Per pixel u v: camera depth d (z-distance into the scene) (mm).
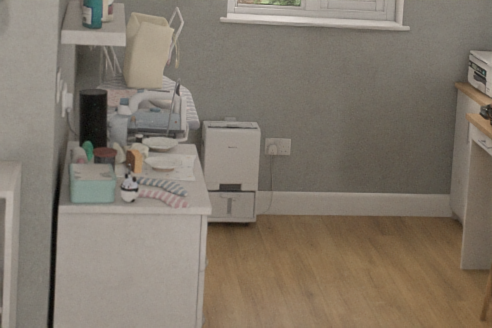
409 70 6813
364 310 5433
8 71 3514
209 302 5386
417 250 6315
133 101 4526
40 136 3555
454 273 6008
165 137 4530
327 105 6741
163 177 3997
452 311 5502
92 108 4201
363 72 6761
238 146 6404
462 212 6661
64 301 3679
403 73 6808
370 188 6849
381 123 6817
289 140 6712
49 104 3549
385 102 6807
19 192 3494
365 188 6843
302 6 6836
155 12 6489
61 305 3679
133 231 3696
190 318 3765
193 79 6573
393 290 5709
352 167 6813
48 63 3534
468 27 6854
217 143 6379
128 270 3708
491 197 6063
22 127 3541
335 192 6810
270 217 6681
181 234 3728
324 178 6788
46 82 3540
